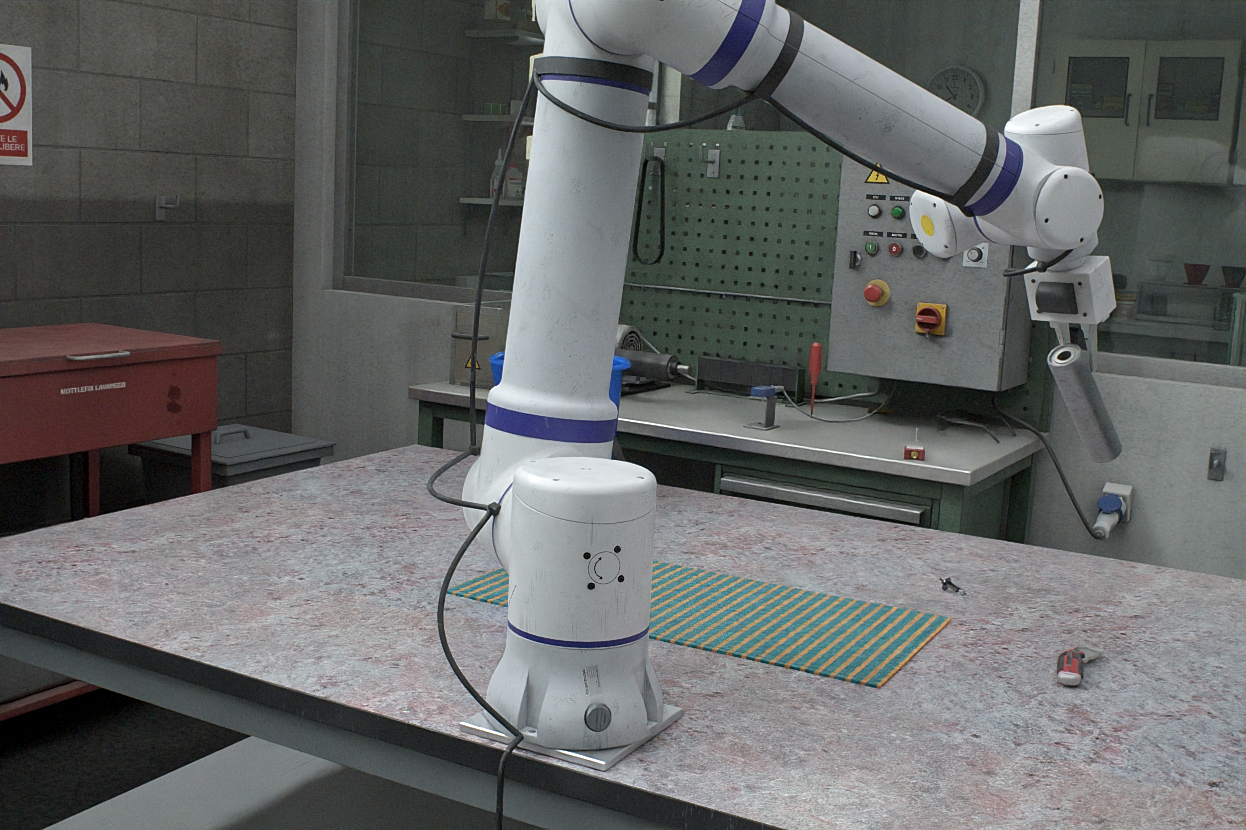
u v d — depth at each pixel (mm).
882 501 2721
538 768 1432
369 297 4164
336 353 4263
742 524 2501
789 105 1503
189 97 3879
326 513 2426
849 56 1493
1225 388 2930
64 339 3221
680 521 2501
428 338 4060
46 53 3466
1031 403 3087
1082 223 1610
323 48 4150
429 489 1602
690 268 3510
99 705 3423
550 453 1568
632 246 3541
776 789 1385
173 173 3866
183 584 1967
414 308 4075
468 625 1853
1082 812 1362
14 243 3460
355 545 2226
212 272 4037
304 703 1585
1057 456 3120
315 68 4176
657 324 3580
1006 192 1583
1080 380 1896
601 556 1420
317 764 2602
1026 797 1392
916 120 1524
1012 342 2942
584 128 1534
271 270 4240
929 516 2673
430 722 1513
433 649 1751
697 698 1627
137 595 1905
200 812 2378
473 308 3285
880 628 1916
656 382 3480
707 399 3330
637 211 3524
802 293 3353
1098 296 1842
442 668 1684
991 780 1430
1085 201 1606
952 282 2917
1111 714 1635
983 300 2886
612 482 1423
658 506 2611
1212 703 1687
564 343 1566
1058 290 1850
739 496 2890
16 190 3445
